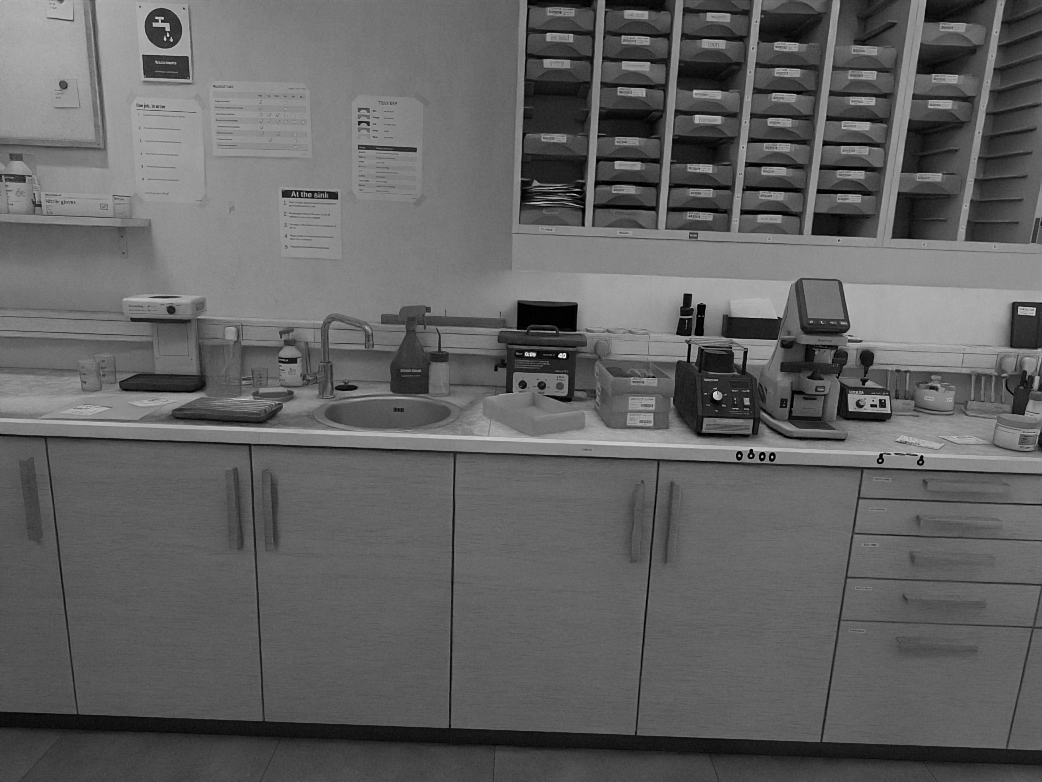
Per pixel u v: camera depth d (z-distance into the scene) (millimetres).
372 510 1812
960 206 1941
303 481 1795
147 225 2206
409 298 2275
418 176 2190
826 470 1780
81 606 1877
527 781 1914
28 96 2138
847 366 2246
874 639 1884
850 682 1913
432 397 2143
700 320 2243
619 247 1966
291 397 2041
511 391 2147
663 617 1874
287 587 1861
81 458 1785
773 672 1908
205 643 1899
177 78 2129
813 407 1923
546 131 2142
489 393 2220
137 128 2164
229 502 1782
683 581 1850
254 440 1751
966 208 1933
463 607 1871
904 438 1896
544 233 1956
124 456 1784
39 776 1868
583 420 1873
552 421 1816
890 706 1929
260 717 1949
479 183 2195
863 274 1979
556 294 2269
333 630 1888
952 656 1894
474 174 2189
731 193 1943
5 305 2288
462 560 1841
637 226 1978
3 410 1839
